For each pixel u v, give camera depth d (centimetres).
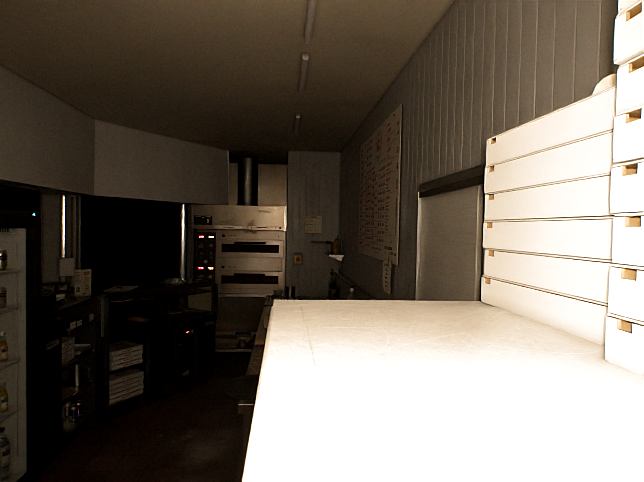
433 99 189.7
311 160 501.7
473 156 148.3
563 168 47.4
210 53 223.8
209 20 187.9
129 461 310.0
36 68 249.8
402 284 233.9
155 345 405.7
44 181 292.2
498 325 49.4
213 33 200.5
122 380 379.8
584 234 44.1
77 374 342.5
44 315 276.7
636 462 20.1
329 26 191.3
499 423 24.0
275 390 28.2
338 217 506.2
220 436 350.1
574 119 45.7
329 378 30.7
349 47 213.0
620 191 35.3
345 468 19.2
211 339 467.4
